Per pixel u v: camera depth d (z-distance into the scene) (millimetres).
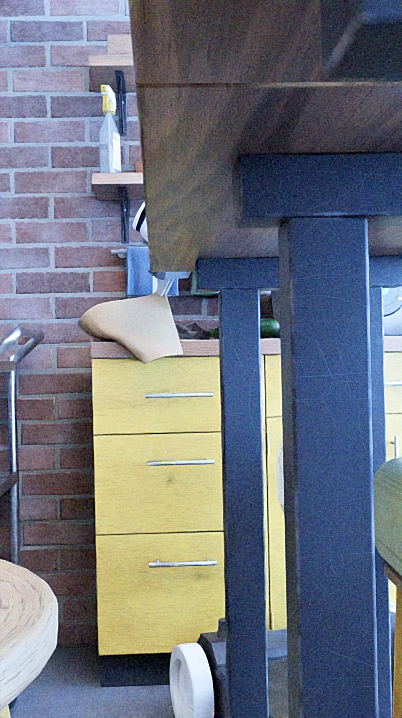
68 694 2284
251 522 1139
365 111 461
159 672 2334
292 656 572
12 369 2515
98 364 2257
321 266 550
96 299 2661
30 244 2653
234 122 477
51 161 2656
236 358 1138
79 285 2657
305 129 495
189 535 2267
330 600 550
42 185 2652
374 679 551
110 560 2258
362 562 551
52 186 2653
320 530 550
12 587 434
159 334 2184
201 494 2269
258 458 1139
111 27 2663
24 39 2650
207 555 2270
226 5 317
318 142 527
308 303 549
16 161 2649
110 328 2220
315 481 550
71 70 2659
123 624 2259
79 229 2657
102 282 2662
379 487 959
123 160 2663
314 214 550
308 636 549
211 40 352
